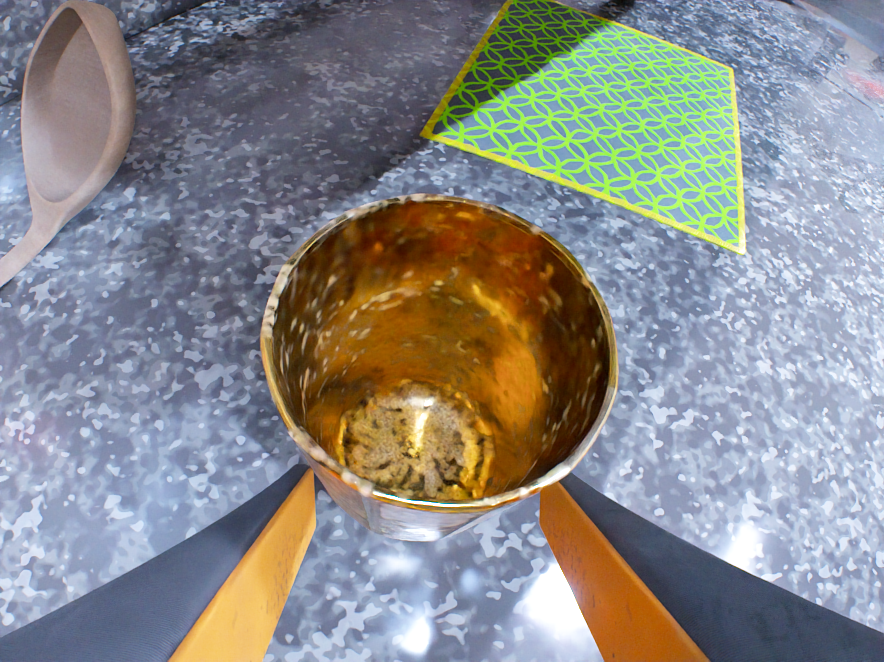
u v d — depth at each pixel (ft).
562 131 0.978
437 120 0.941
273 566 0.261
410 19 1.132
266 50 0.999
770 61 1.352
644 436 0.680
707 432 0.696
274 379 0.301
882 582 0.611
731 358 0.768
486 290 0.476
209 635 0.172
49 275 0.667
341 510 0.577
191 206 0.765
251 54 0.986
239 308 0.688
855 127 1.253
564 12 1.251
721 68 1.249
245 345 0.662
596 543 0.256
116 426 0.580
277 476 0.585
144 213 0.746
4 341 0.606
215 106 0.890
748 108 1.172
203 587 0.190
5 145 0.780
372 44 1.055
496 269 0.449
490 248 0.432
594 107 1.037
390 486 0.586
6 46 0.767
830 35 1.607
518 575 0.568
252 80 0.941
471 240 0.431
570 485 0.329
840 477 0.689
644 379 0.725
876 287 0.918
